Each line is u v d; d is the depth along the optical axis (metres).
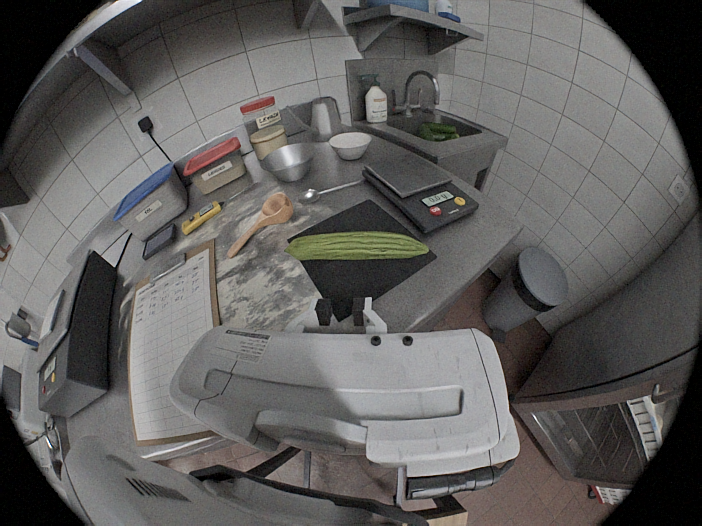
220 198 0.426
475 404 0.070
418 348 0.105
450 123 0.706
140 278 0.320
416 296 0.242
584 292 0.605
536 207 0.726
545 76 0.318
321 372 0.101
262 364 0.108
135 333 0.242
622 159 0.222
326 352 0.112
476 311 1.090
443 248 0.277
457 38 0.388
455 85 0.704
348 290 0.256
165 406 0.177
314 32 0.359
